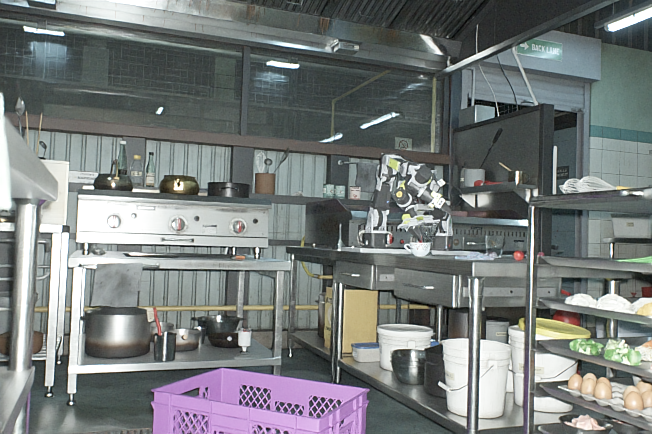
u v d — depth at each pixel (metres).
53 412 2.466
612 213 4.969
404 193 2.558
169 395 1.876
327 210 3.478
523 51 4.691
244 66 4.031
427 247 2.412
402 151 4.400
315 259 3.421
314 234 3.672
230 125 6.451
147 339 2.864
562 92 4.990
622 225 4.890
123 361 2.703
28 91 5.768
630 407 1.452
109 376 3.113
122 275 2.572
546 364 2.142
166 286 3.897
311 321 4.228
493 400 2.046
